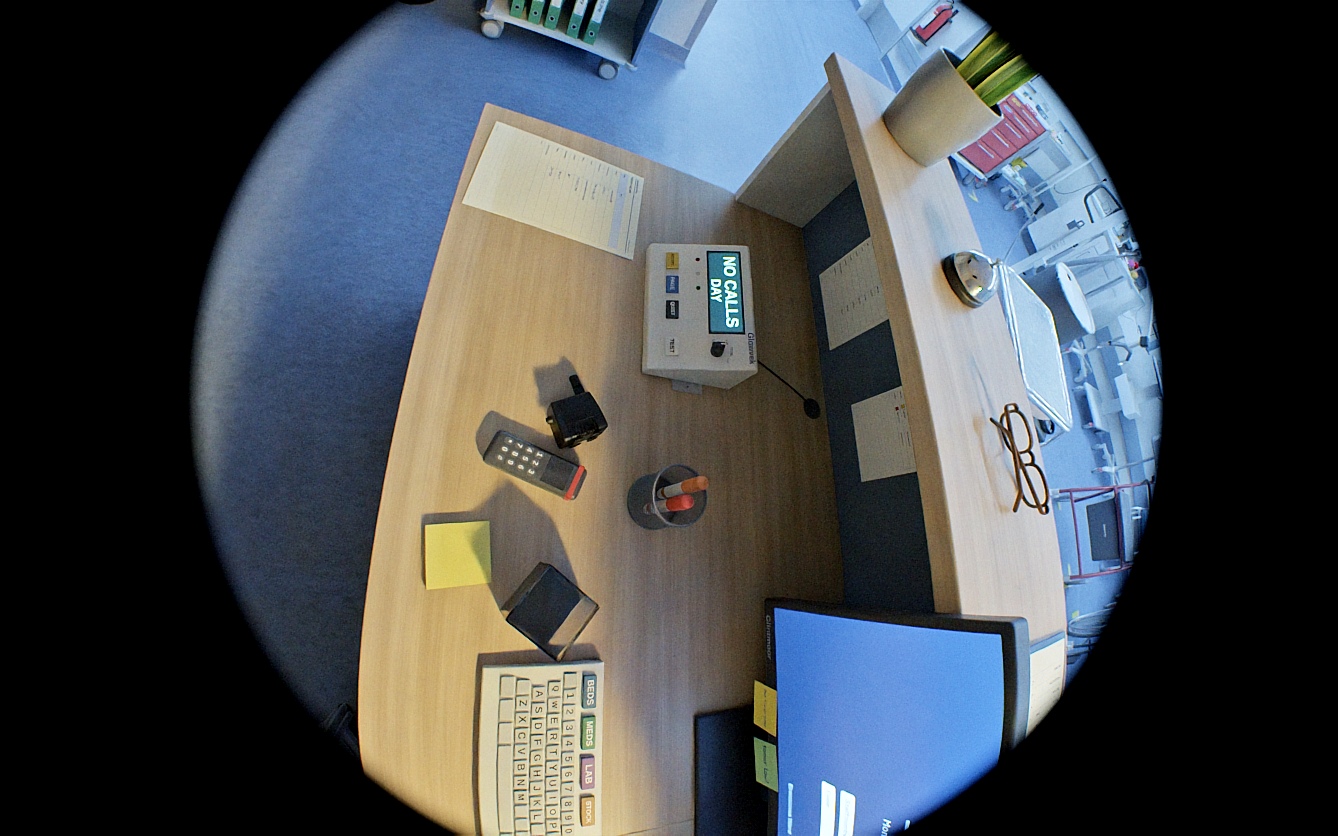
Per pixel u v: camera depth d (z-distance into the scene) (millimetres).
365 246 1256
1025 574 433
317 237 1193
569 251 708
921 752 333
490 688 460
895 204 548
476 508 529
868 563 710
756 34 2911
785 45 3066
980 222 3703
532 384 611
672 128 2087
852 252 856
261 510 937
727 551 666
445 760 421
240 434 959
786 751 483
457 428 548
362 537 1035
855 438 783
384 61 1475
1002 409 512
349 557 1007
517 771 437
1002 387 530
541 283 667
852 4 4476
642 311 736
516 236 672
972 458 444
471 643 478
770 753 506
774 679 531
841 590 741
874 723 387
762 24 3031
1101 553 2120
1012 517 451
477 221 649
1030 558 447
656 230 809
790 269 952
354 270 1221
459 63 1636
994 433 484
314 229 1195
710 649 604
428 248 1350
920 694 352
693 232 851
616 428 647
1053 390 1431
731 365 681
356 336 1173
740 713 580
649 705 542
